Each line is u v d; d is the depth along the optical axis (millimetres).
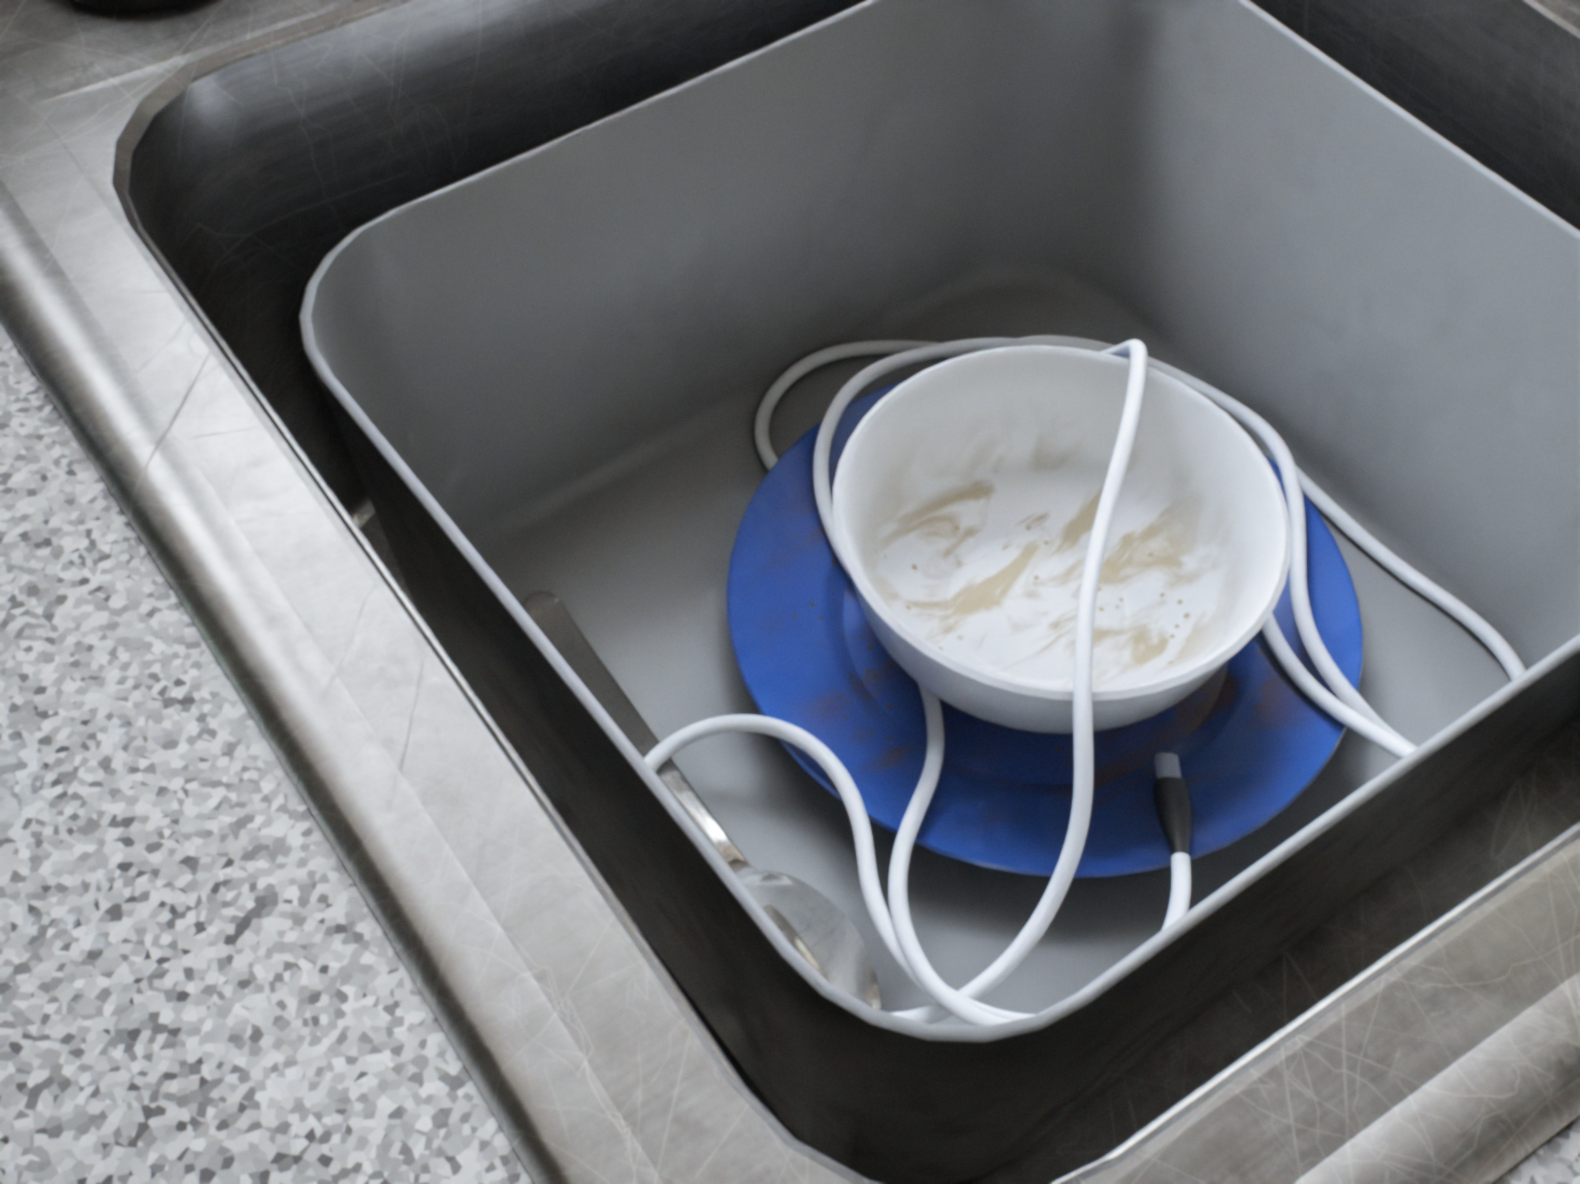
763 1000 429
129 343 439
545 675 442
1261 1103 336
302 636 390
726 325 627
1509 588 593
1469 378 572
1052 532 608
